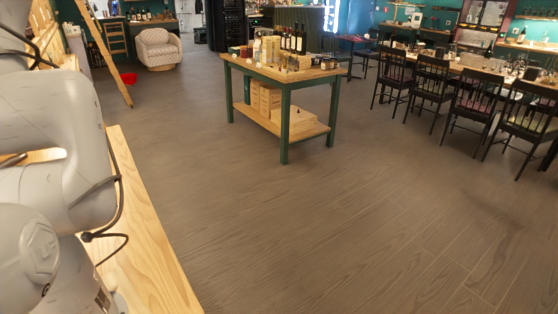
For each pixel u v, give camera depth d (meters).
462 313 1.344
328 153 2.773
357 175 2.456
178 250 1.685
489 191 2.270
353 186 2.316
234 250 1.711
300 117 2.676
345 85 4.791
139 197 0.747
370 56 5.052
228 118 3.303
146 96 4.119
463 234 1.838
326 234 1.849
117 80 3.411
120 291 0.485
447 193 2.245
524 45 4.310
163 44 5.472
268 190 2.245
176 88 4.456
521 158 2.785
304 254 1.701
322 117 3.543
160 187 2.225
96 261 0.555
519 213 2.023
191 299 0.498
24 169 0.281
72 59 3.013
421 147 2.936
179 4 10.166
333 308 1.388
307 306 1.398
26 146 0.287
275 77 2.222
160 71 5.416
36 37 1.702
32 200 0.266
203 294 1.435
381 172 2.504
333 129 2.779
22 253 0.140
